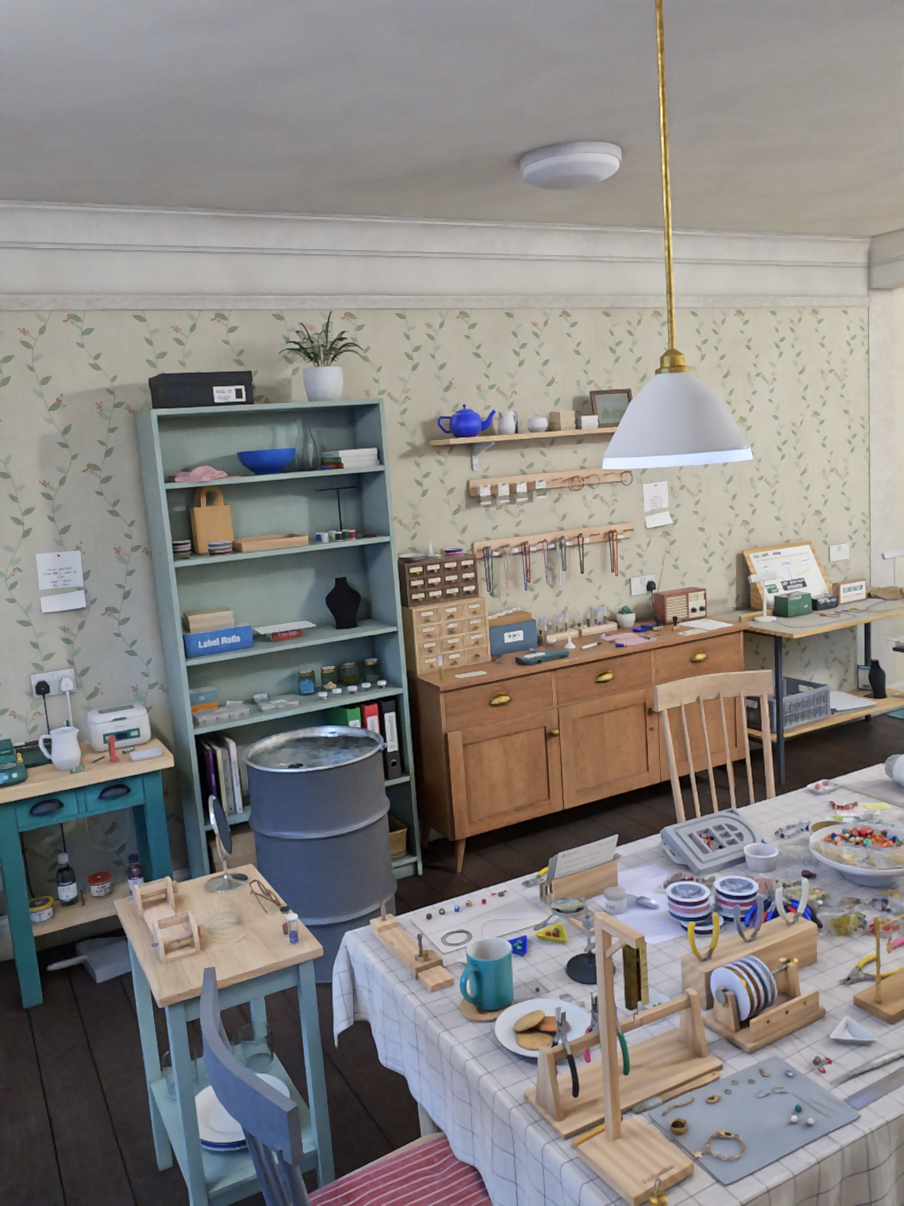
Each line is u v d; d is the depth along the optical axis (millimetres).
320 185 3310
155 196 3295
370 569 3994
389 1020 1836
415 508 4144
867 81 2669
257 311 3747
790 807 2481
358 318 3939
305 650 3950
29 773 3228
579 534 4465
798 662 5312
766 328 4962
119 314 3516
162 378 3335
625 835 4230
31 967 3208
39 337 3402
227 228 3623
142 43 2087
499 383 4272
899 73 2624
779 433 5076
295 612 3914
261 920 2198
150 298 3541
